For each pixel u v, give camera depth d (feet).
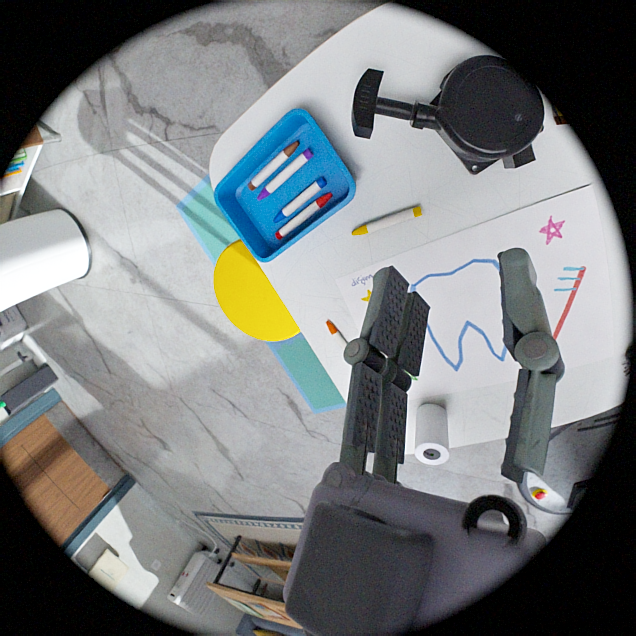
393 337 0.484
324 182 1.029
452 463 3.580
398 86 0.846
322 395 3.795
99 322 4.957
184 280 3.761
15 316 6.055
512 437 0.286
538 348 0.306
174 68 2.551
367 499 0.321
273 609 5.073
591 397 1.045
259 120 1.043
